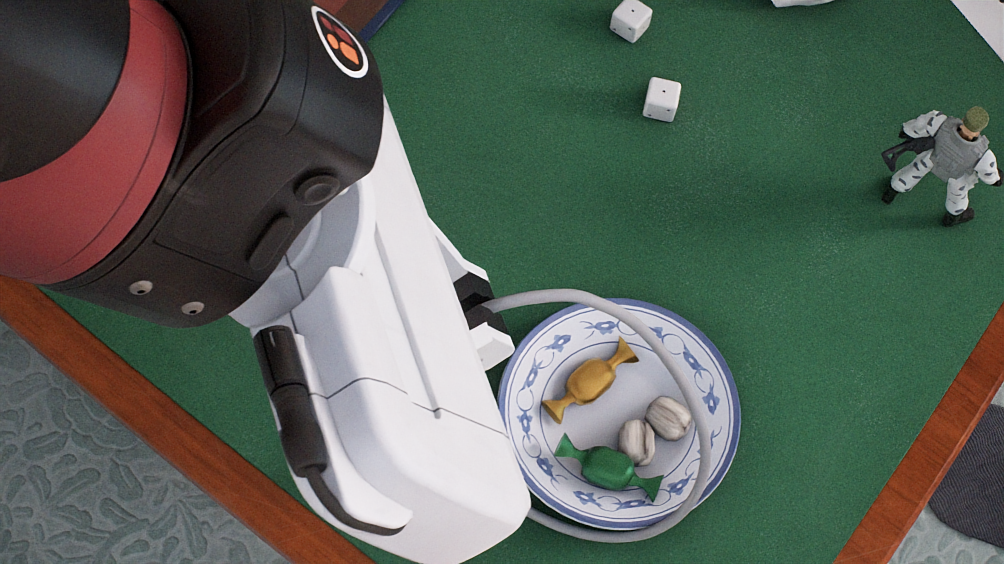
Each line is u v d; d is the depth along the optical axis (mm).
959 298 715
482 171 729
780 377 693
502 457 451
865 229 728
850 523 665
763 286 712
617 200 726
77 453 852
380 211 476
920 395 693
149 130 355
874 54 772
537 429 663
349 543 650
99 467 849
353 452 406
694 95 754
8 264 359
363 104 390
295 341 418
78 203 348
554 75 754
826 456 678
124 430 861
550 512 660
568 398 669
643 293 707
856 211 732
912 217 732
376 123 395
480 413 455
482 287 535
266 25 363
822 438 681
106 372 676
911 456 681
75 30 329
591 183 730
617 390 680
